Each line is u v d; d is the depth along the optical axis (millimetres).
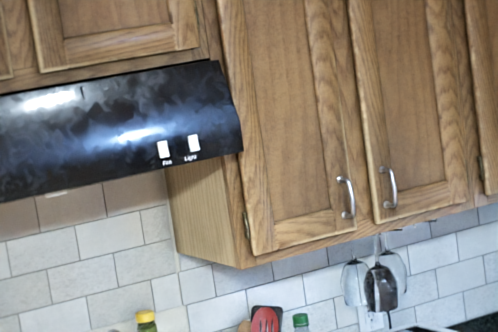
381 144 2749
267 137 2617
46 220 2726
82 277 2774
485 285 3331
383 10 2740
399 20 2762
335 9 2696
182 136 2429
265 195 2615
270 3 2602
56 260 2742
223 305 2951
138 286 2841
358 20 2701
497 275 3349
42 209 2720
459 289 3290
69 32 2393
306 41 2650
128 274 2828
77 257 2766
